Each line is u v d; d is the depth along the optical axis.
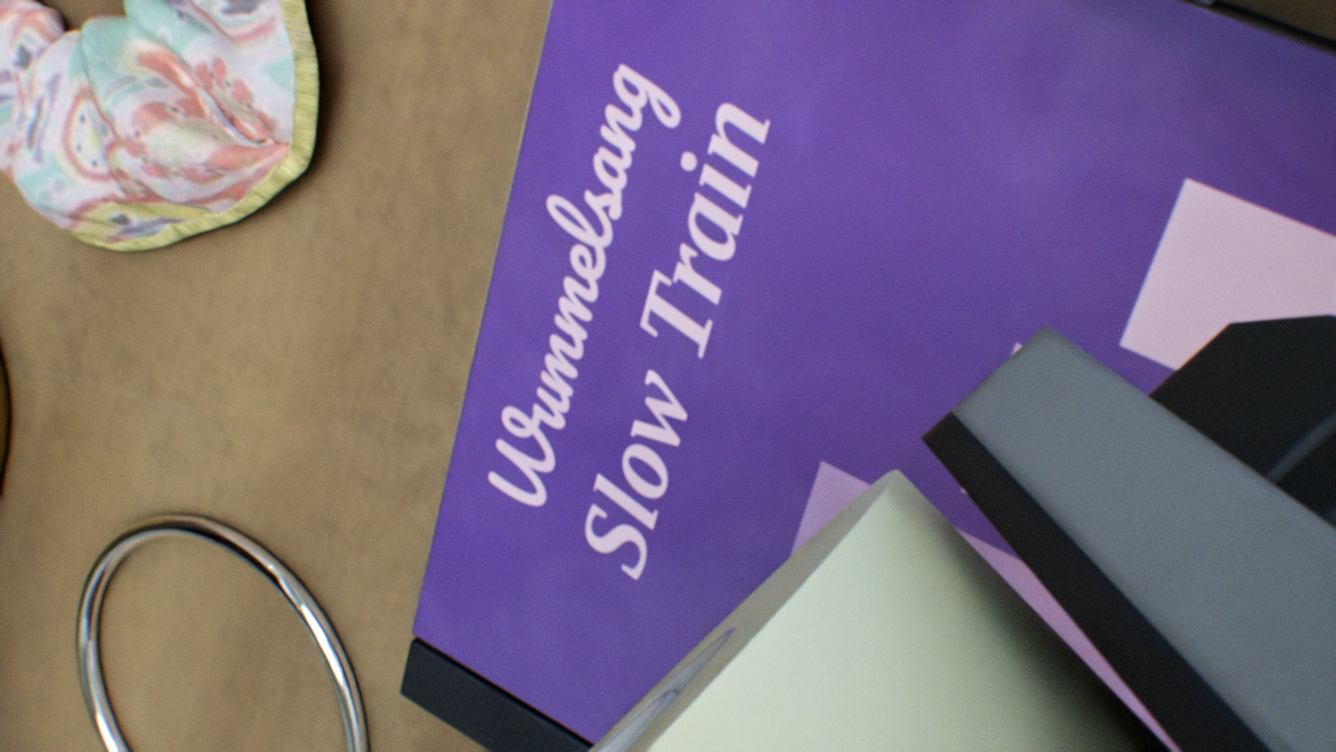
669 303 0.229
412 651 0.270
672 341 0.230
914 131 0.205
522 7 0.241
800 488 0.226
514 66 0.244
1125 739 0.065
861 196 0.211
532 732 0.262
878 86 0.206
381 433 0.275
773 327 0.222
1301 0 0.189
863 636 0.058
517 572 0.255
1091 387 0.059
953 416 0.066
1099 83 0.193
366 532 0.282
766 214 0.218
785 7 0.210
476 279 0.257
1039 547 0.053
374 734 0.293
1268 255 0.188
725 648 0.065
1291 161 0.184
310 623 0.289
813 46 0.209
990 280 0.205
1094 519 0.052
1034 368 0.064
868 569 0.061
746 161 0.218
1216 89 0.186
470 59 0.247
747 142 0.217
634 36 0.221
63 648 0.331
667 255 0.227
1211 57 0.186
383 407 0.273
